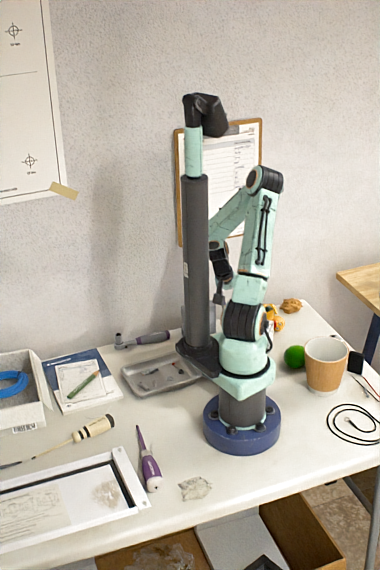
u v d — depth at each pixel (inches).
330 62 70.03
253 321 54.83
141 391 67.04
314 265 81.45
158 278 74.57
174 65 64.41
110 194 68.13
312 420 63.21
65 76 61.28
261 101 69.32
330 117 73.02
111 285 72.89
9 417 60.88
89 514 54.38
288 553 83.49
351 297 85.91
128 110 64.85
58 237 68.23
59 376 68.76
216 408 62.16
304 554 78.80
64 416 64.40
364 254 83.46
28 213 65.97
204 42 64.40
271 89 69.10
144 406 65.41
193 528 88.72
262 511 89.20
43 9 57.85
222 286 68.21
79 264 70.42
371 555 70.64
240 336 55.71
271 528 87.32
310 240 79.55
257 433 59.30
